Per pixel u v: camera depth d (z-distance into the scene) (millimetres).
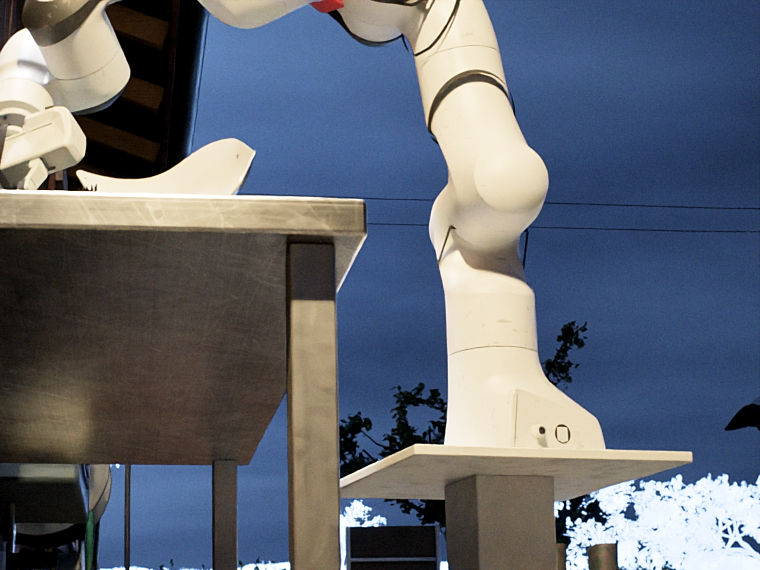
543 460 1599
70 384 1615
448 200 1796
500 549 1674
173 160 6436
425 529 12301
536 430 1697
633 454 1622
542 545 1692
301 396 1100
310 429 1095
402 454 1576
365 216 1119
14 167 1721
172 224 1093
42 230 1082
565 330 19641
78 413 1780
